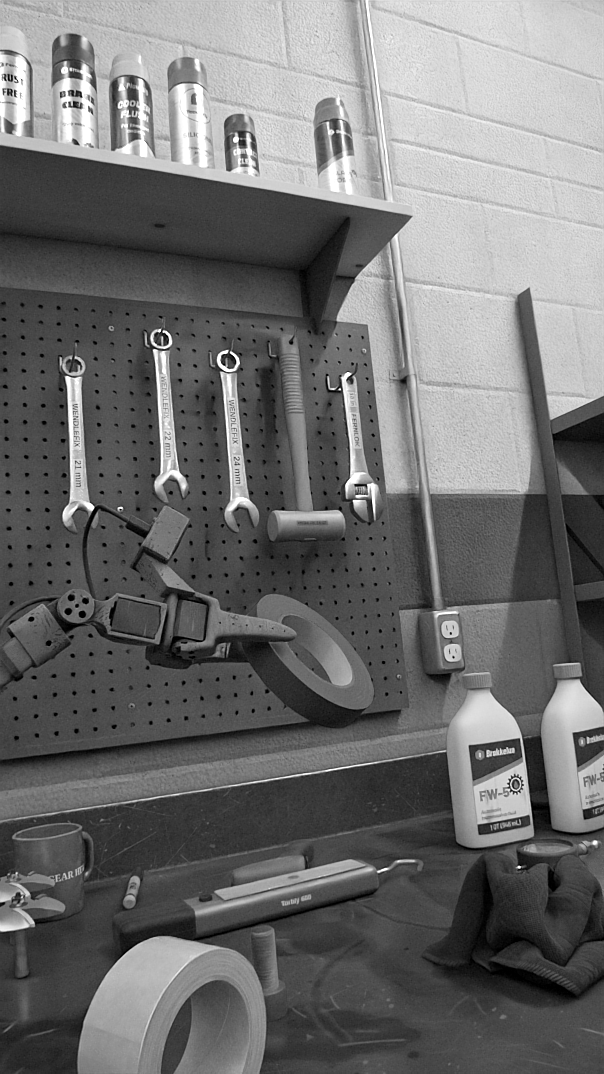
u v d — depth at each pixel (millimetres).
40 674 982
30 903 699
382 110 1385
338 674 634
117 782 1020
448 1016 547
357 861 868
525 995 567
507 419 1408
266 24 1346
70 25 1188
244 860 1031
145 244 1154
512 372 1434
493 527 1351
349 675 620
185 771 1059
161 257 1182
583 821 997
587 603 1410
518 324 1462
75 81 1026
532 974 583
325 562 1177
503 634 1319
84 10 1203
